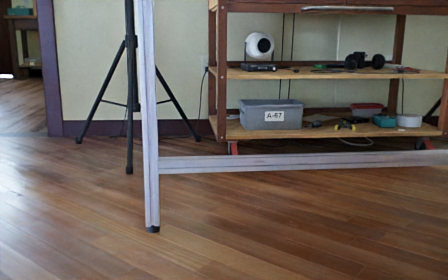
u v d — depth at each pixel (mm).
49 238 1252
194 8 2410
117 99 2481
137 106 2114
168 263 1120
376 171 1904
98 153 2143
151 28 1148
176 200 1543
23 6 5312
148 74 1184
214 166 1273
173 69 2476
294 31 2505
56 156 2084
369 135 2031
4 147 2236
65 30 2360
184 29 2431
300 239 1259
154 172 1245
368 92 2647
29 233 1281
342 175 1844
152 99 1193
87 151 2178
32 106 3485
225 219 1388
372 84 2638
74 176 1795
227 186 1691
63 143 2330
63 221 1365
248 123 2051
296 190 1658
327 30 2526
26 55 5737
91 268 1094
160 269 1092
